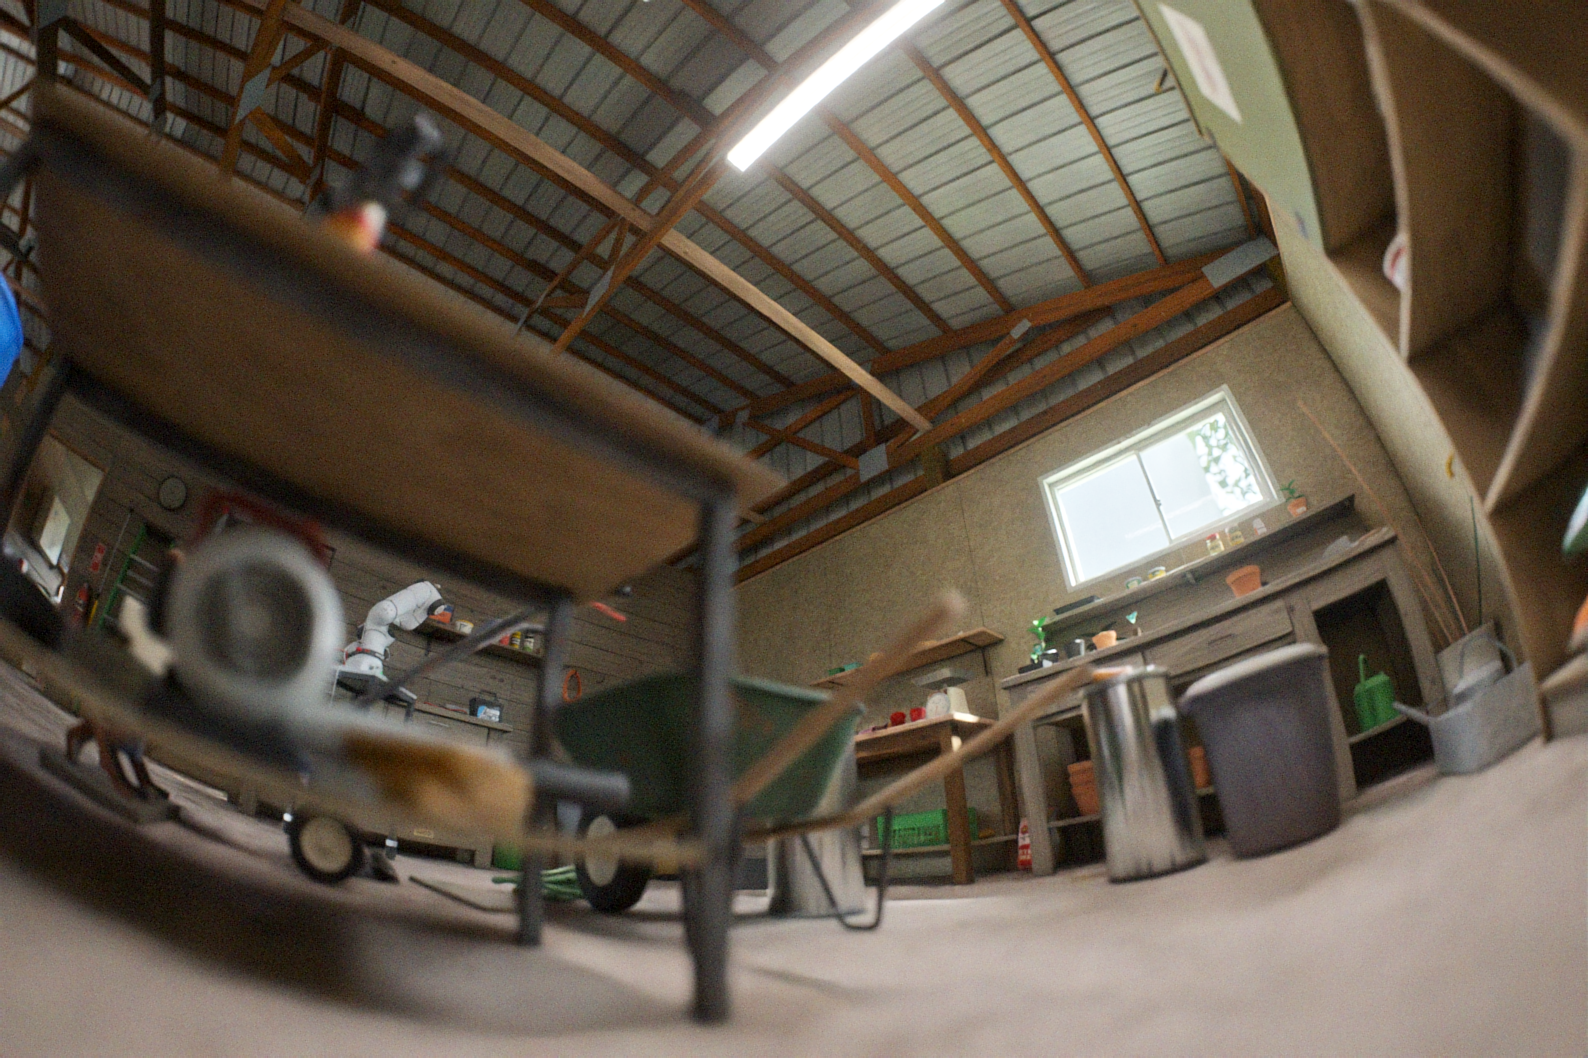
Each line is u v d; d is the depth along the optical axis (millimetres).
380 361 657
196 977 176
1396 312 861
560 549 1087
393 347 580
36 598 273
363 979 400
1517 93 245
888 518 4296
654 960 845
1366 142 752
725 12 2483
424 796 455
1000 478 3721
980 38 2380
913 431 4471
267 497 822
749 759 1223
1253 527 2457
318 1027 230
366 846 2332
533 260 4740
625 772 1300
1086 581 3037
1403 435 1712
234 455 782
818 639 4326
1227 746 1188
